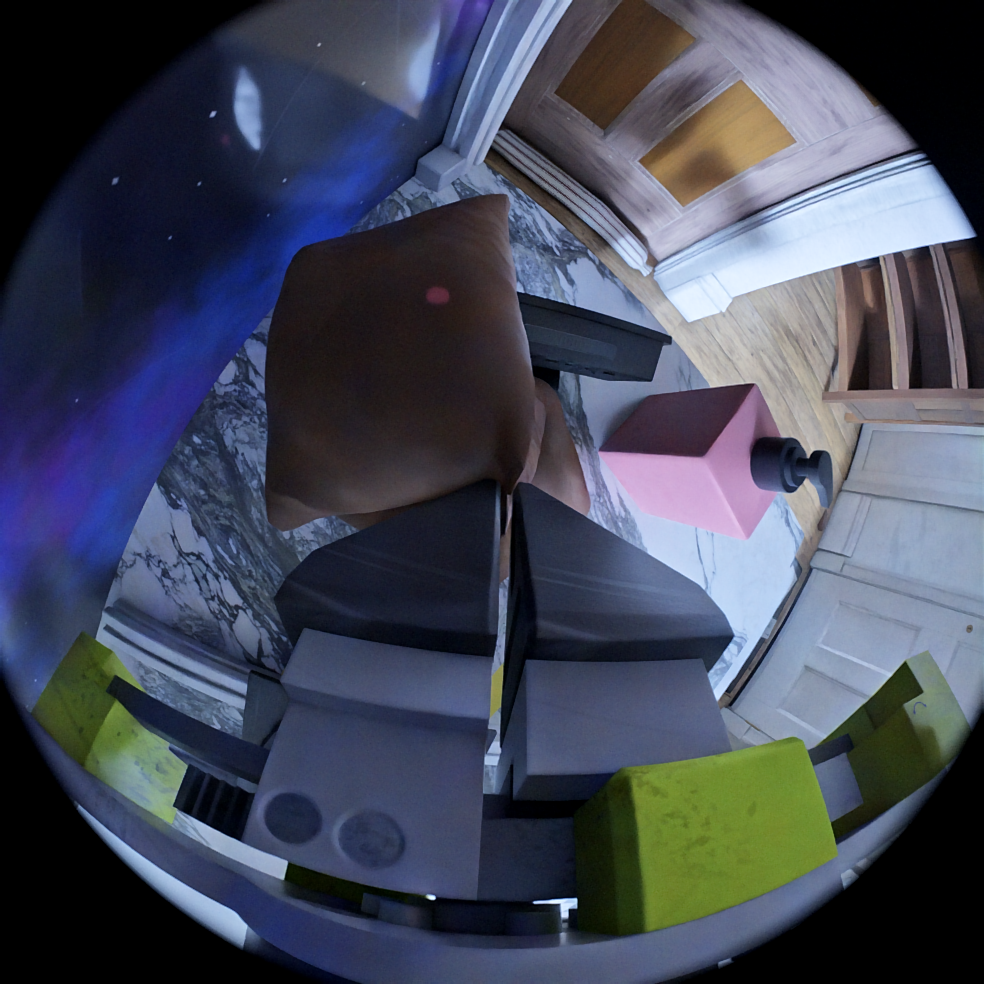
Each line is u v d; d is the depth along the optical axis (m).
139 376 0.143
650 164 0.826
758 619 0.428
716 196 0.773
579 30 0.493
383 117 0.156
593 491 0.333
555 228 0.302
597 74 0.621
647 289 1.163
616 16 0.411
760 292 1.337
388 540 0.058
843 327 1.381
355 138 0.156
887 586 1.130
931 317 1.017
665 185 0.864
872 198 0.392
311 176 0.157
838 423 1.600
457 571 0.051
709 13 0.281
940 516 1.003
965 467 0.936
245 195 0.125
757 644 1.511
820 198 0.513
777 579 0.432
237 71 0.057
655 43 0.443
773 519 0.415
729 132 0.572
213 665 0.230
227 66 0.052
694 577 0.380
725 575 0.395
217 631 0.252
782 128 0.460
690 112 0.585
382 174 0.220
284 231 0.181
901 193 0.317
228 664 0.245
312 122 0.117
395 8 0.073
